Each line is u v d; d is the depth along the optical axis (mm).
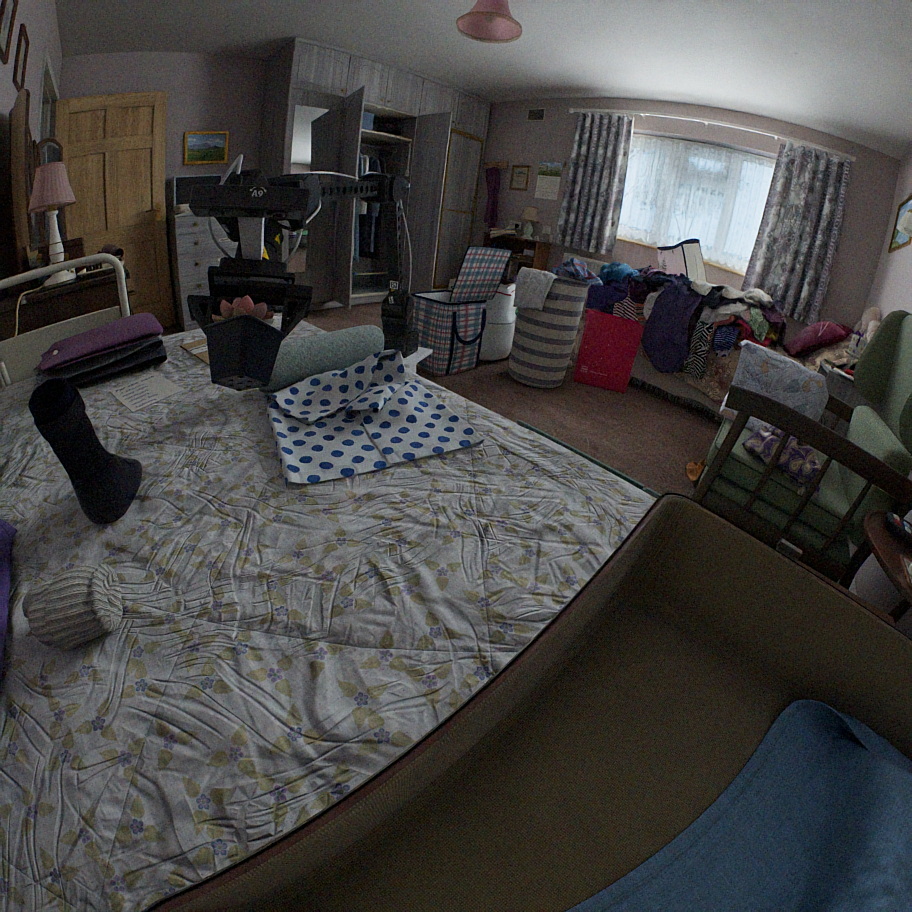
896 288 1270
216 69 1851
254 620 267
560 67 2157
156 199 2095
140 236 2153
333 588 308
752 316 1821
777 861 114
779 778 166
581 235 3296
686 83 1809
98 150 1537
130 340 599
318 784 176
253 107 2285
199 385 595
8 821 70
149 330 608
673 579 298
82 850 86
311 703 221
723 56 1272
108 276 740
